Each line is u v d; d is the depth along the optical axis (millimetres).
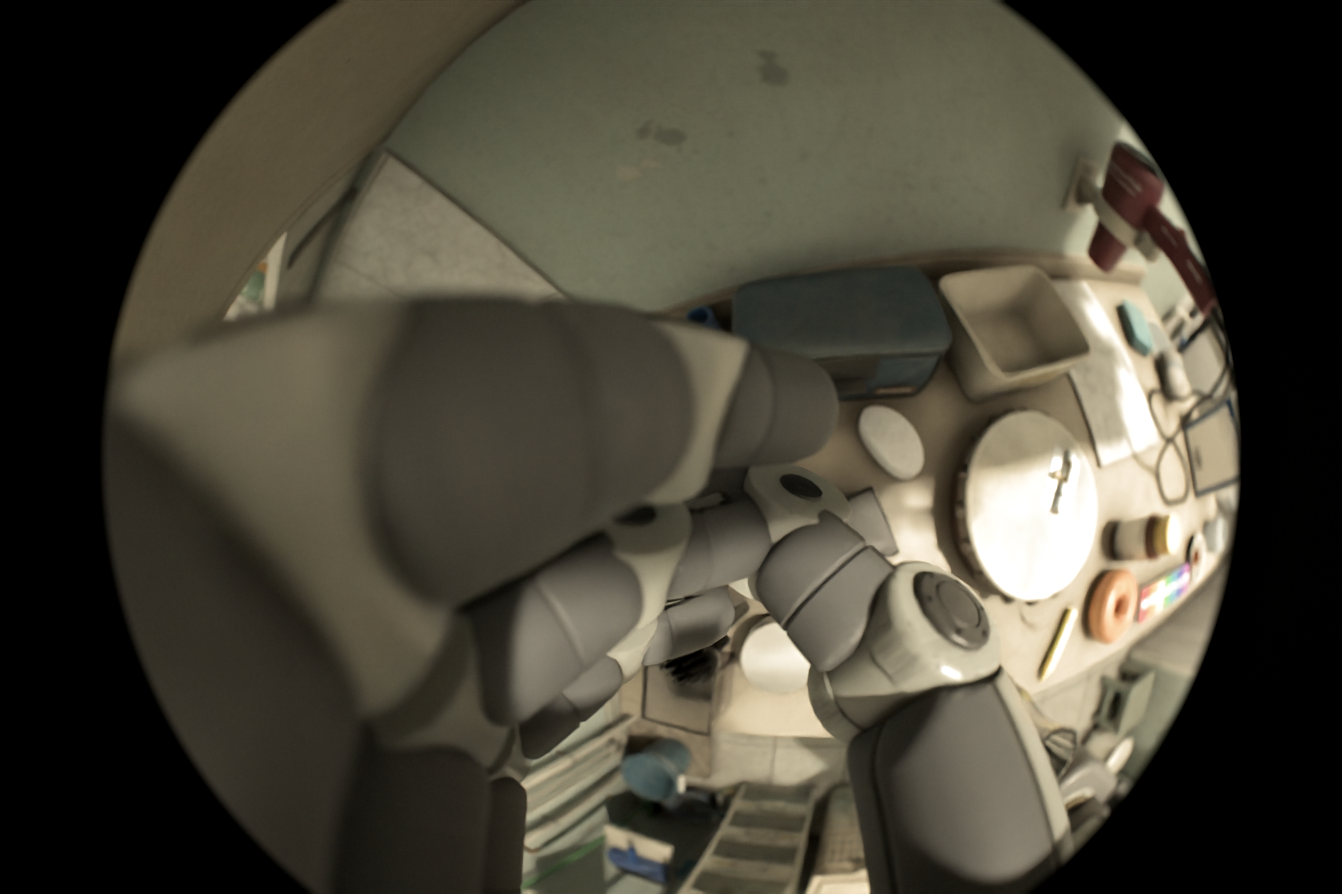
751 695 299
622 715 1090
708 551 53
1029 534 174
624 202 275
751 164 226
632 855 489
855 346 245
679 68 128
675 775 799
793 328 277
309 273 191
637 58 117
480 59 83
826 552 51
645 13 71
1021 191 128
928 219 238
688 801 909
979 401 257
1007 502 195
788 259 351
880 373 270
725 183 252
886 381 285
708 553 53
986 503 207
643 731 1090
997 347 256
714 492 72
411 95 79
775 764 853
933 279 315
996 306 246
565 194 256
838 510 62
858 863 262
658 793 799
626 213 290
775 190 254
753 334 293
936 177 179
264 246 55
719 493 68
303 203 71
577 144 199
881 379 282
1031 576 161
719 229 314
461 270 321
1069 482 150
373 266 262
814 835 617
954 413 279
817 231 301
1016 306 233
